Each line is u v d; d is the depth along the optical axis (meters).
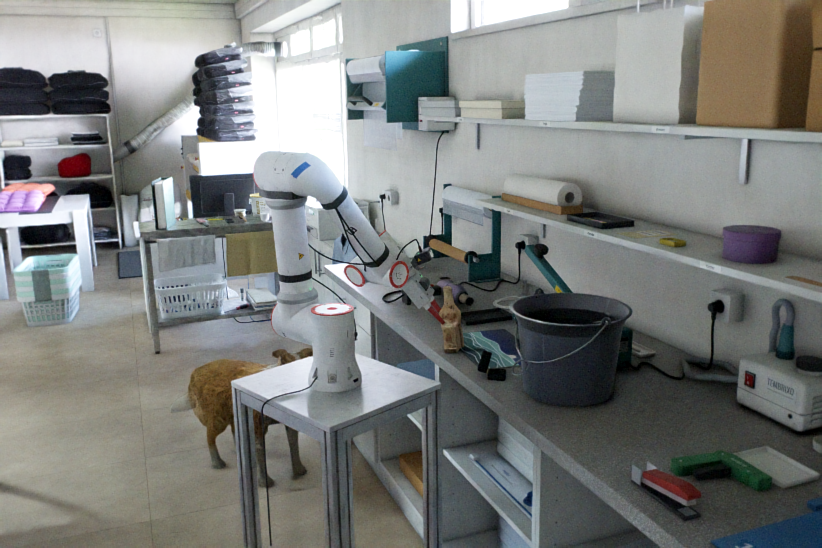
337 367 2.024
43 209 6.766
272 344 5.298
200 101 7.987
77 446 3.779
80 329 5.724
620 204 2.550
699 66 2.003
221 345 5.295
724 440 1.712
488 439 2.610
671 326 2.367
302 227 2.054
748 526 1.372
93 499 3.272
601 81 2.312
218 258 5.688
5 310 6.284
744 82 1.758
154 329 5.091
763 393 1.808
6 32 8.491
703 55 1.881
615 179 2.562
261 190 2.038
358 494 3.276
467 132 3.607
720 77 1.832
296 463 3.460
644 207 2.434
